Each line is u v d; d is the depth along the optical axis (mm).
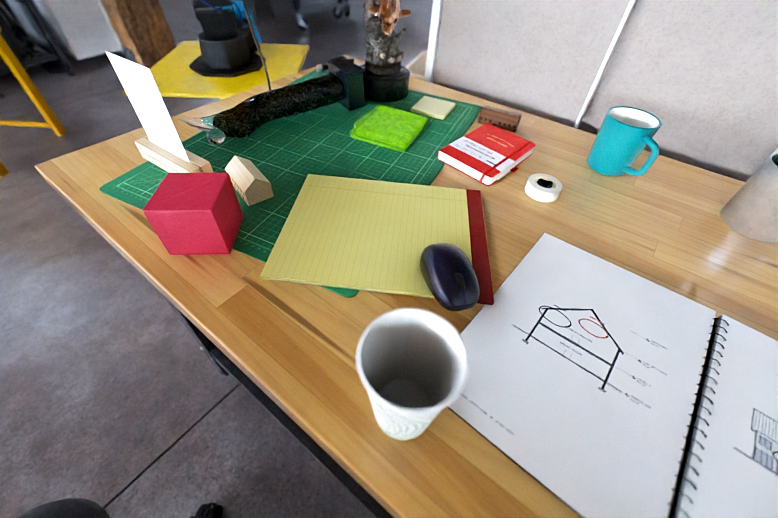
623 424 313
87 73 2705
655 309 404
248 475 914
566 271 447
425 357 305
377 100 776
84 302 1262
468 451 302
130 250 449
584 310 403
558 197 564
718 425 312
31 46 2925
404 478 286
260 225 487
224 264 438
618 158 582
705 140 688
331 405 324
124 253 457
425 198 534
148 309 1252
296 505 874
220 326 377
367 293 416
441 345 281
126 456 933
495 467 294
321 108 751
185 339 1176
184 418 1004
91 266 1379
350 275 422
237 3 2598
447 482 286
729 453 297
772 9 549
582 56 717
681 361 358
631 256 477
